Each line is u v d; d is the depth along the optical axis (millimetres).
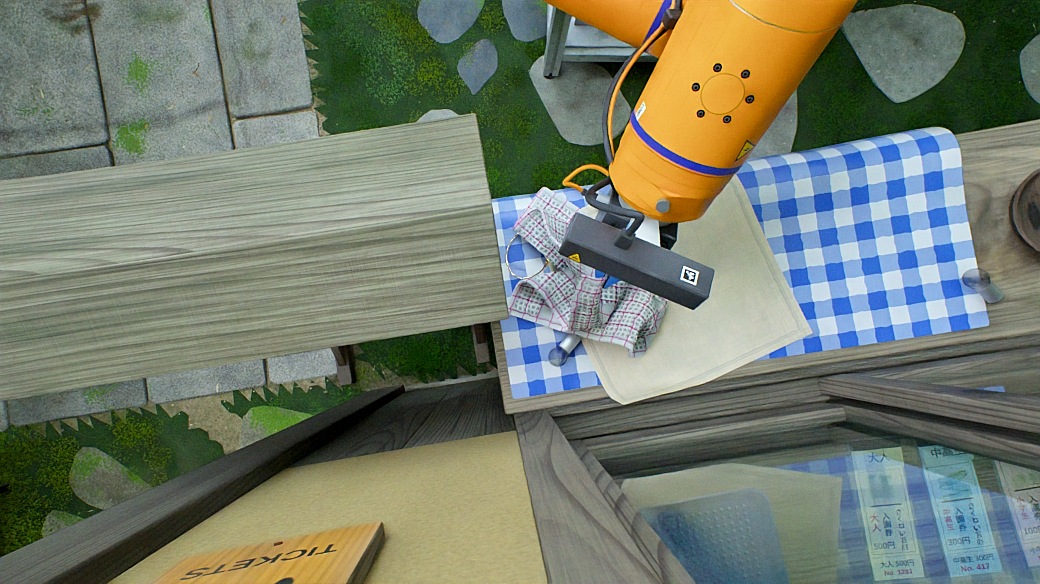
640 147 489
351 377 1583
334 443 840
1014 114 1650
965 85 1654
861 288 727
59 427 1618
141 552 427
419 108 1654
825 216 730
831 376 690
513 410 722
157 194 508
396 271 496
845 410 660
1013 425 453
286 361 1623
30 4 1669
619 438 671
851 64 1657
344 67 1657
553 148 1648
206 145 1651
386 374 1625
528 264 729
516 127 1651
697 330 724
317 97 1652
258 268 488
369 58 1658
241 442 1612
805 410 669
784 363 724
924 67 1650
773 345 723
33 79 1660
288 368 1622
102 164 1649
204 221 493
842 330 725
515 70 1659
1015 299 727
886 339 724
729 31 410
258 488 608
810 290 727
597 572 237
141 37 1665
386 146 516
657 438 659
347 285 498
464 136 515
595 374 722
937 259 728
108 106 1656
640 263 487
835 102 1651
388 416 1072
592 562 248
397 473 566
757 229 729
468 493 451
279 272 490
